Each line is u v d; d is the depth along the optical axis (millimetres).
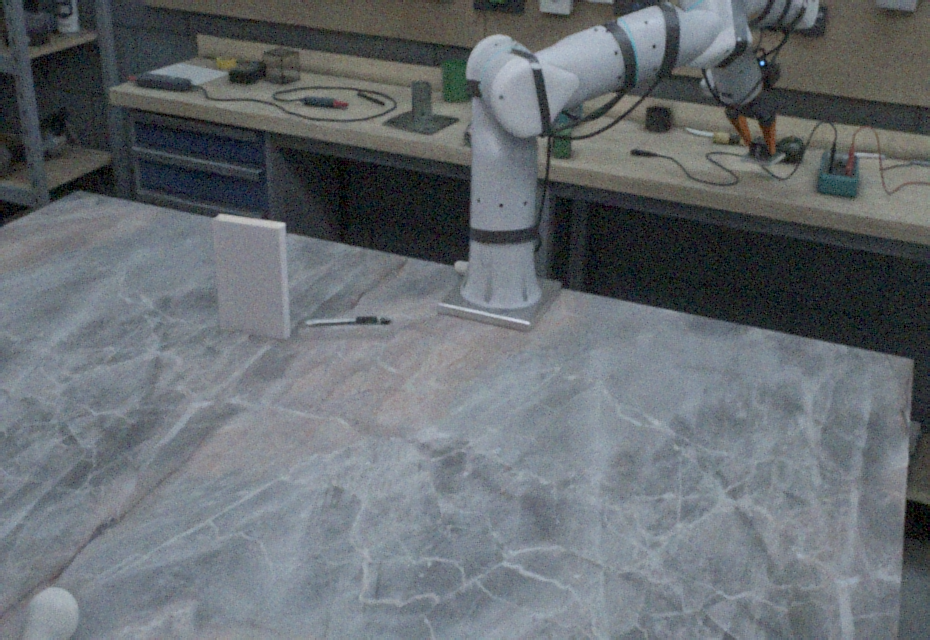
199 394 1735
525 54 1789
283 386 1763
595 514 1480
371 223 3418
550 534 1439
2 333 1901
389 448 1611
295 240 2300
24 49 3226
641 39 1822
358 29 3148
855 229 2354
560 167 2591
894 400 1769
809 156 2684
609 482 1547
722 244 2965
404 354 1868
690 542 1431
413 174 3291
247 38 3366
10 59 3237
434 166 2790
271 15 3253
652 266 3072
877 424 1703
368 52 3207
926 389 2870
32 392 1728
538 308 1996
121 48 3583
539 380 1800
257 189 3039
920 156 2655
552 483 1542
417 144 2730
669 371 1837
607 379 1808
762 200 2417
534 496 1514
